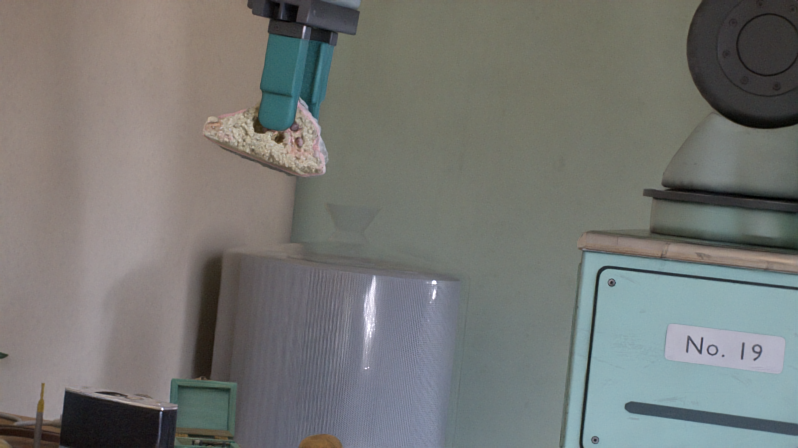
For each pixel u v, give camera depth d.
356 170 2.862
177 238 2.612
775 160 1.357
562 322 2.726
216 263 2.714
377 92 2.850
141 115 2.500
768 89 1.369
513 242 2.758
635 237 1.297
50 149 2.328
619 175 2.694
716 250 1.279
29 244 2.310
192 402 1.923
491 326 2.770
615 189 2.696
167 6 2.529
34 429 1.908
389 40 2.843
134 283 2.527
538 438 2.738
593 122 2.711
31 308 2.328
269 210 2.838
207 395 1.929
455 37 2.800
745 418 1.274
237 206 2.751
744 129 1.362
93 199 2.421
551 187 2.735
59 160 2.347
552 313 2.732
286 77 1.508
